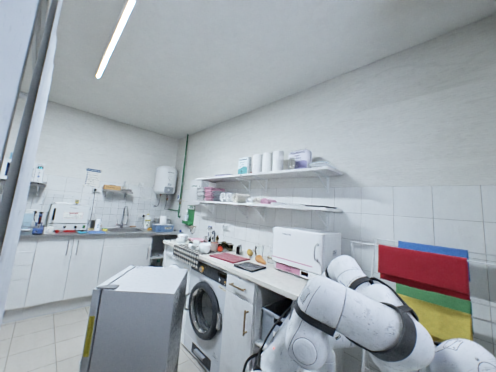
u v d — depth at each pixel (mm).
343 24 1370
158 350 1157
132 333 1159
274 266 1701
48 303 2394
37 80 408
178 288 1320
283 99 2310
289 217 2027
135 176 3570
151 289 1232
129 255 2925
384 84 1595
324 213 1782
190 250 2126
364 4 1230
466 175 1209
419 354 316
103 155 3269
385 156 1518
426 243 1289
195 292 1960
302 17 1344
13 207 432
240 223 2508
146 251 3080
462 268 814
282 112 2292
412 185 1381
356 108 1720
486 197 1142
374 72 1660
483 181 1158
